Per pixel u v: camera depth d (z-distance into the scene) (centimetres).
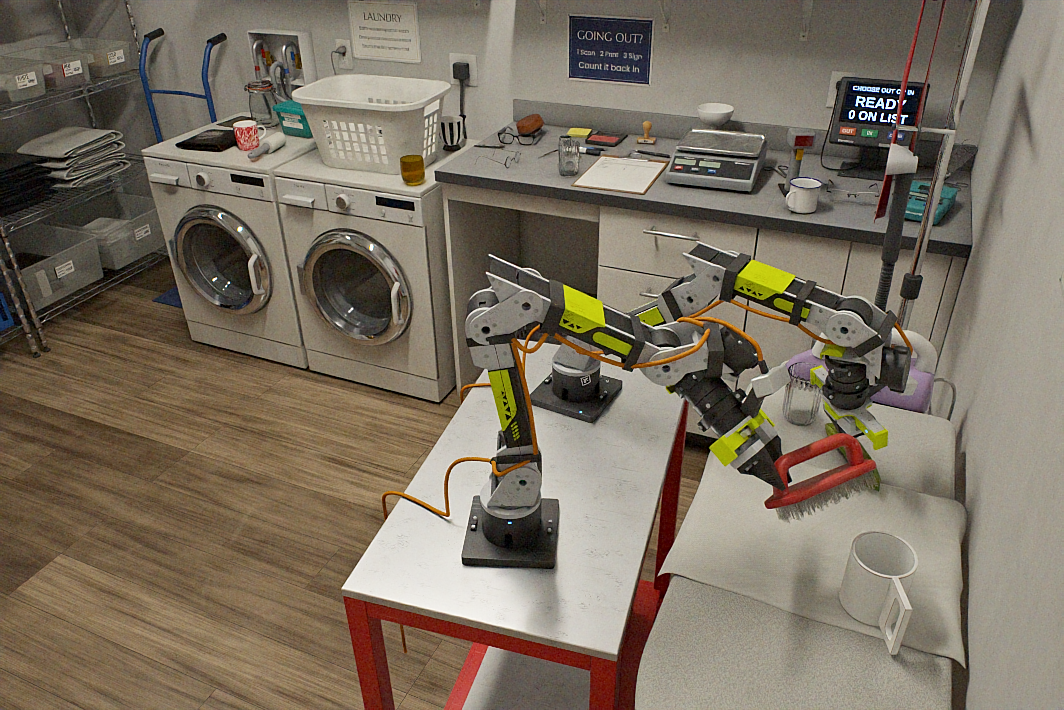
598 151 275.8
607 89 294.6
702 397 112.9
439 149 305.1
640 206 243.6
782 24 260.9
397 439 295.4
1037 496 95.0
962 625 120.7
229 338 344.2
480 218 301.2
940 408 203.9
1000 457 120.2
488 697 168.3
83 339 360.5
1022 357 120.3
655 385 166.8
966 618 119.0
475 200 271.2
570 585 122.0
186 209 316.8
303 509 264.8
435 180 268.8
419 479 143.1
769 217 229.2
